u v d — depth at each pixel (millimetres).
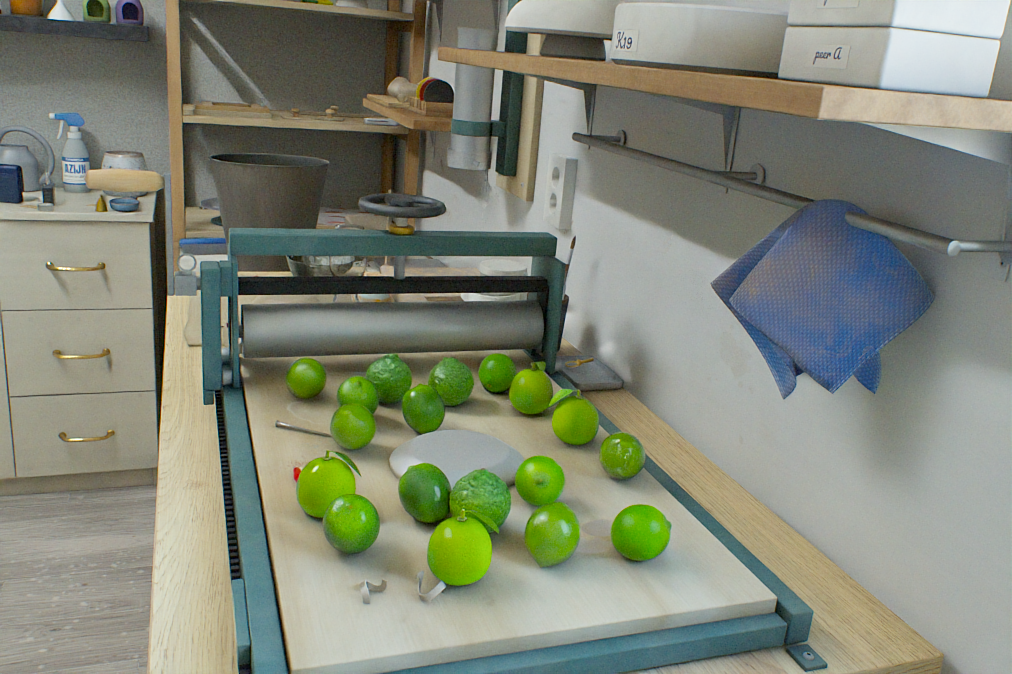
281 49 2835
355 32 2892
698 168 1099
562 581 823
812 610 821
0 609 2128
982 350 812
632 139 1437
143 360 2598
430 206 1261
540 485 925
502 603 782
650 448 1231
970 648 832
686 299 1293
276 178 1992
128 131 2764
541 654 744
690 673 783
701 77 745
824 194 1008
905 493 904
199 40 2750
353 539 802
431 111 2100
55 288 2459
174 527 939
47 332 2488
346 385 1092
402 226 1266
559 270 1313
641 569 853
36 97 2655
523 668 728
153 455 2695
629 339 1464
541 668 735
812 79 743
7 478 2607
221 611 811
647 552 845
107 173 1072
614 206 1503
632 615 781
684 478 1151
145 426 2660
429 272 2019
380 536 871
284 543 845
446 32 2435
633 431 1282
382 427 1115
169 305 1665
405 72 2896
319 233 1223
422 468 893
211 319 1152
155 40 2711
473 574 782
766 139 1106
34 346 2488
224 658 751
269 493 933
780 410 1093
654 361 1387
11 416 2526
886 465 928
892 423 918
